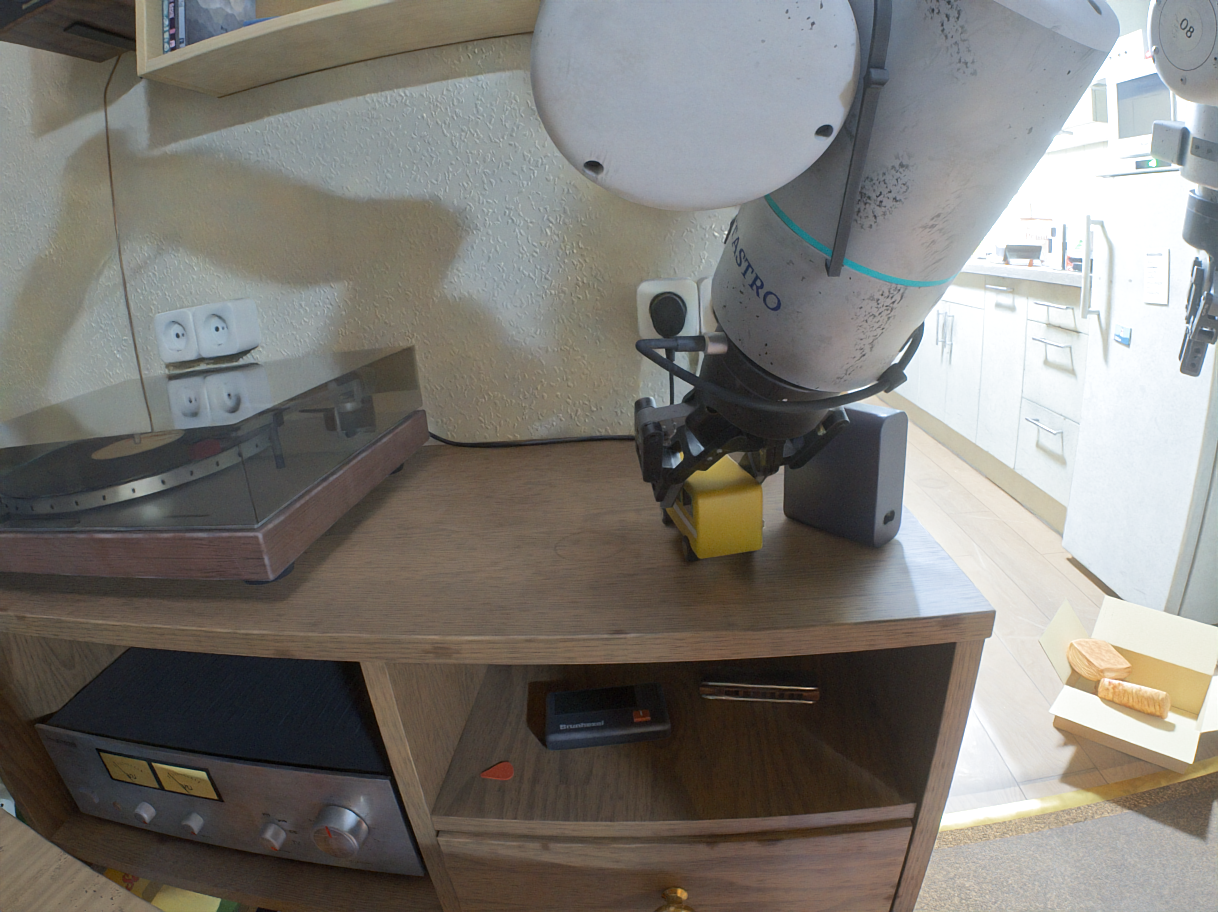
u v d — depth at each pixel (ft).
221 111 2.216
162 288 2.461
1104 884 2.729
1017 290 7.093
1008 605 5.590
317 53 1.962
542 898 1.481
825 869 1.402
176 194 2.329
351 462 1.762
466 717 1.774
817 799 1.405
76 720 1.742
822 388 0.952
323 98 2.199
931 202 0.661
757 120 0.597
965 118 0.570
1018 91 0.533
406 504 1.924
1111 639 4.240
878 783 1.425
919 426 11.296
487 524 1.739
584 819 1.410
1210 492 4.193
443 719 1.593
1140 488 4.906
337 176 2.296
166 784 1.665
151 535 1.324
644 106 0.585
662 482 1.415
